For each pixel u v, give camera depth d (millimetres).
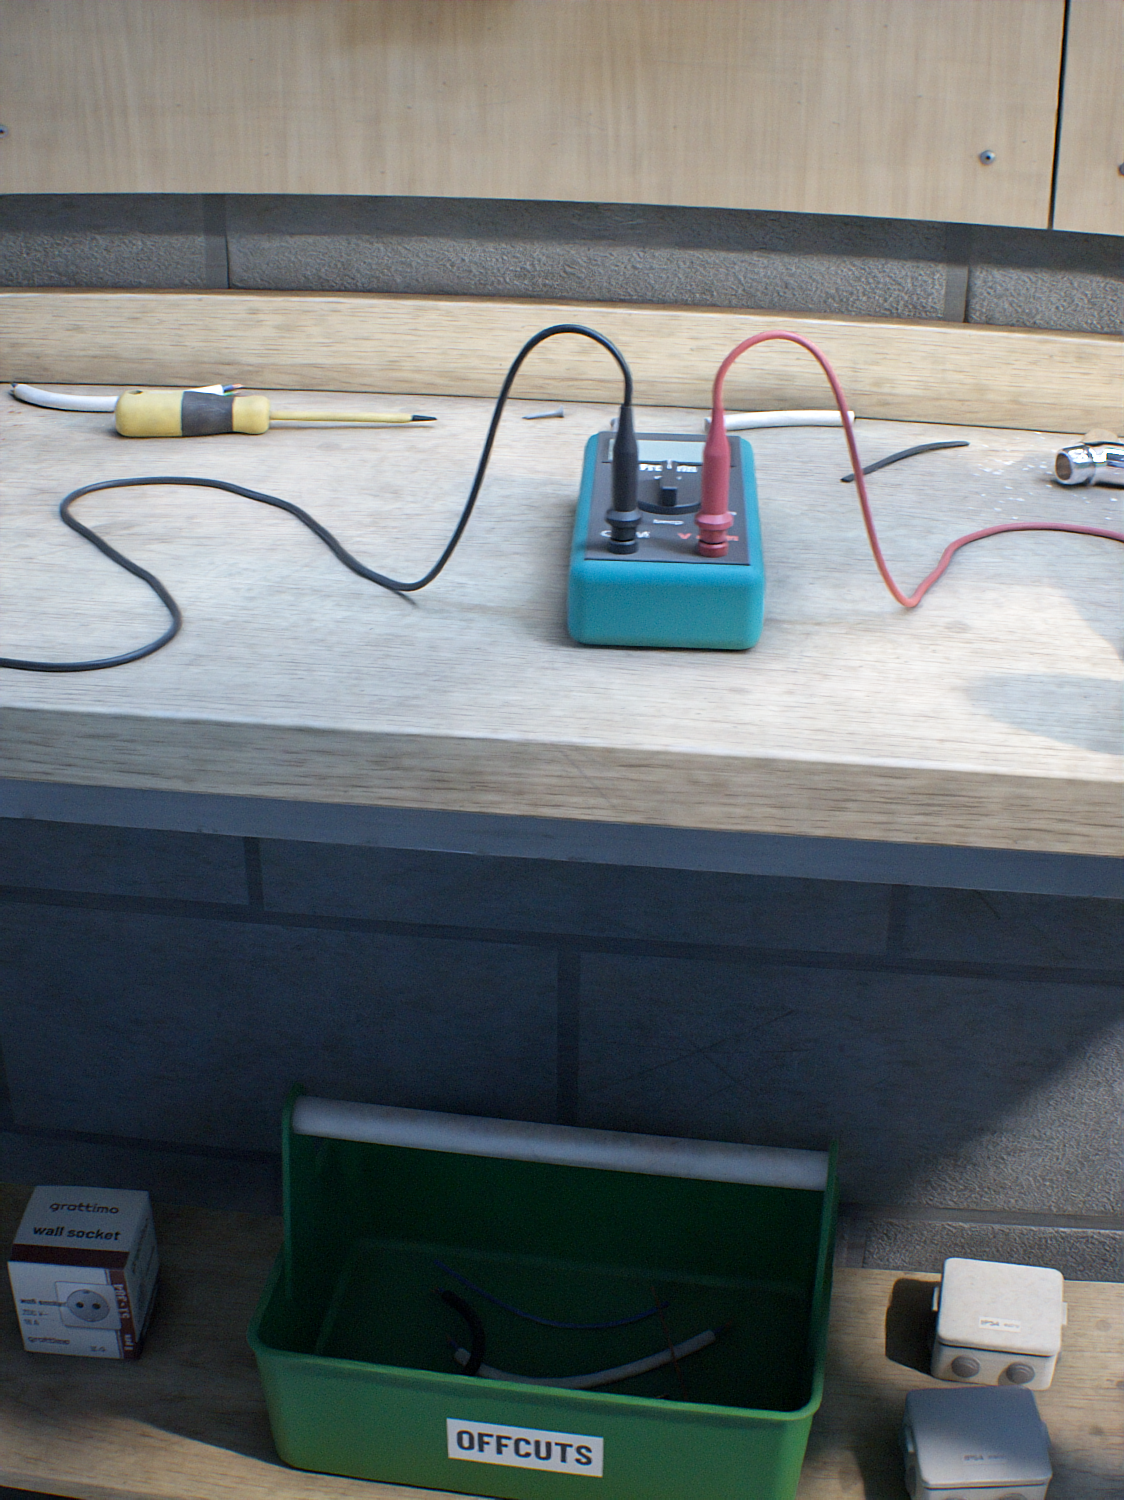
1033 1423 1307
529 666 919
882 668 920
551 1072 1505
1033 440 1196
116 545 1041
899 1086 1471
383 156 1160
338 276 1241
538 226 1211
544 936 1450
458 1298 1451
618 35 1110
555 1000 1474
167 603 973
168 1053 1544
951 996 1429
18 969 1525
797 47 1100
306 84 1145
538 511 1083
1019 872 917
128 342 1258
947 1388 1339
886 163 1125
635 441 901
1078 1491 1304
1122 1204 1498
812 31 1095
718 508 910
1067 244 1172
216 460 1151
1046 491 1121
